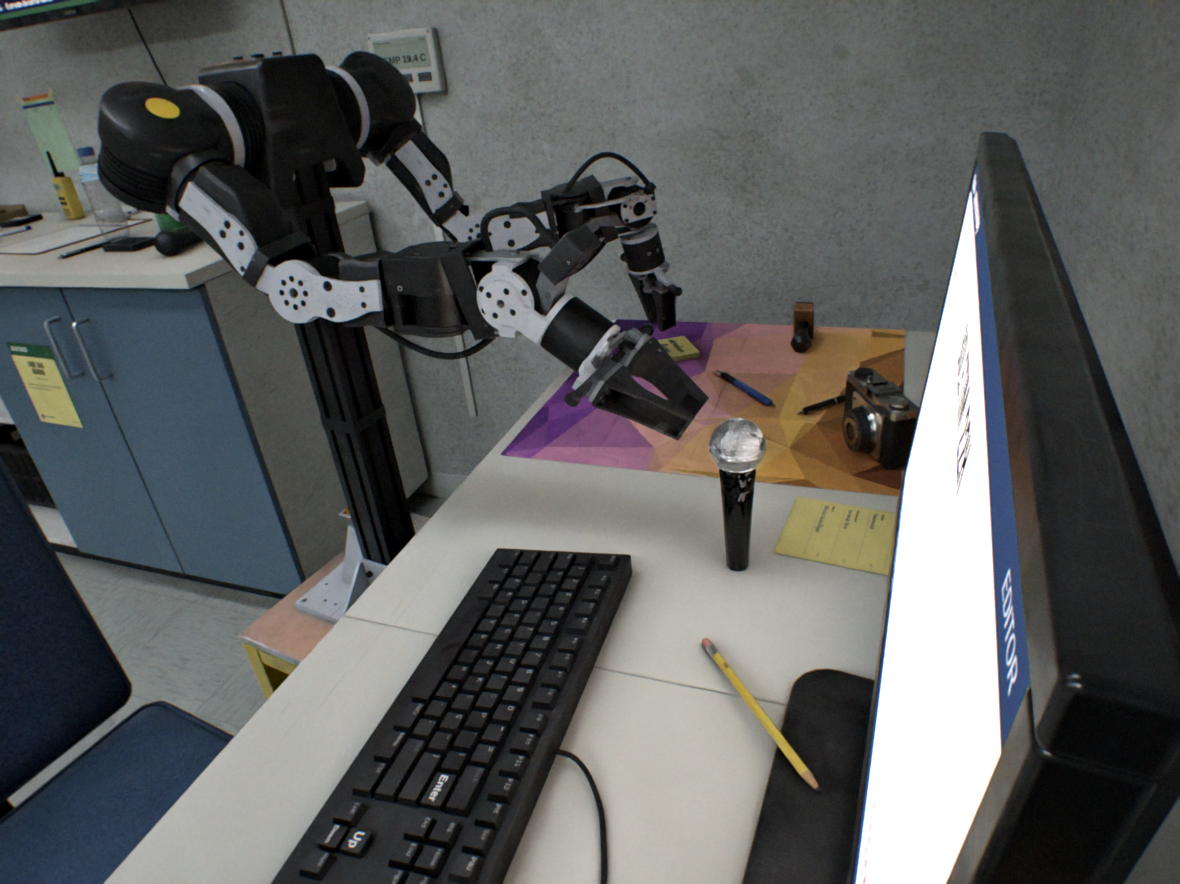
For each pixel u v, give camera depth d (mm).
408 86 993
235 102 785
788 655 629
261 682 1192
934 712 224
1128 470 154
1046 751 113
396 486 1122
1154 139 839
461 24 1624
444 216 1003
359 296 703
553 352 683
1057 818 117
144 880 503
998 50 1324
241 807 548
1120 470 151
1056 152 1344
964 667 191
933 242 1514
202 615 1939
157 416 1671
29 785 1509
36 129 2180
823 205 1552
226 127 771
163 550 1926
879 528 766
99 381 1685
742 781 530
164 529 1880
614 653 650
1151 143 848
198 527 1822
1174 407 724
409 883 460
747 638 651
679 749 558
